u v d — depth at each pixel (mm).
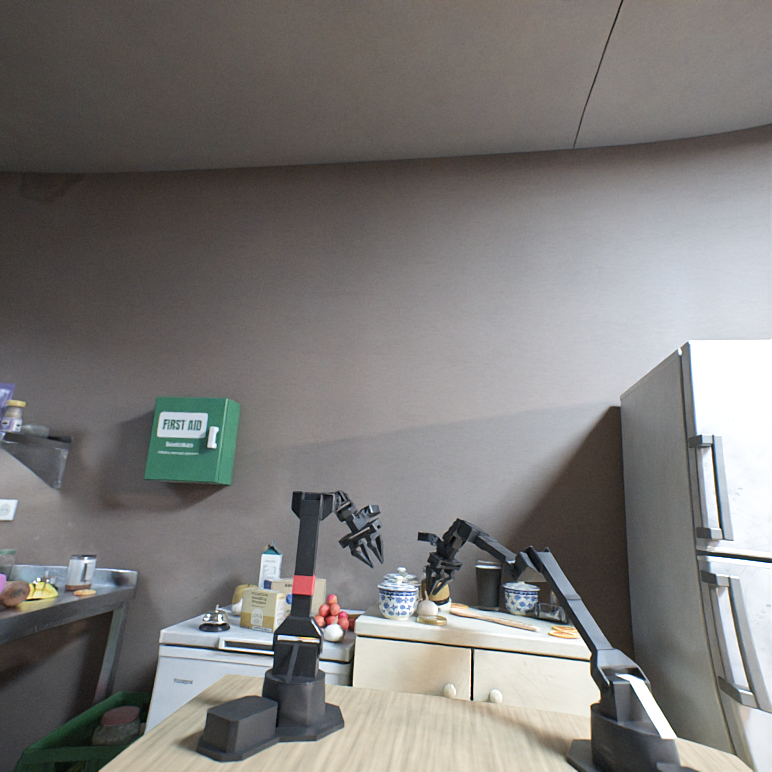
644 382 1775
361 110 2225
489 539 1435
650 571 1689
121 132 2466
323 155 2516
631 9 1792
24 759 1710
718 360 1406
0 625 1626
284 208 2552
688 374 1420
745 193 2208
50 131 2519
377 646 1417
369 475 2189
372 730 1054
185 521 2272
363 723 1085
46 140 2582
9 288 2696
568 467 2071
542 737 1088
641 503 1782
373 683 1398
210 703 1151
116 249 2653
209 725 951
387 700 1222
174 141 2493
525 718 1176
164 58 2055
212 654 1509
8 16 2030
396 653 1405
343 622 1652
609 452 2059
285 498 2225
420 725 1093
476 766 943
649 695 1001
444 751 987
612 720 979
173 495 2308
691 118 2204
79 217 2732
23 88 2306
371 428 2234
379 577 2090
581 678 1325
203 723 1052
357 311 2368
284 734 993
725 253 2164
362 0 1774
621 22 1827
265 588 1811
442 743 1018
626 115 2185
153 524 2292
